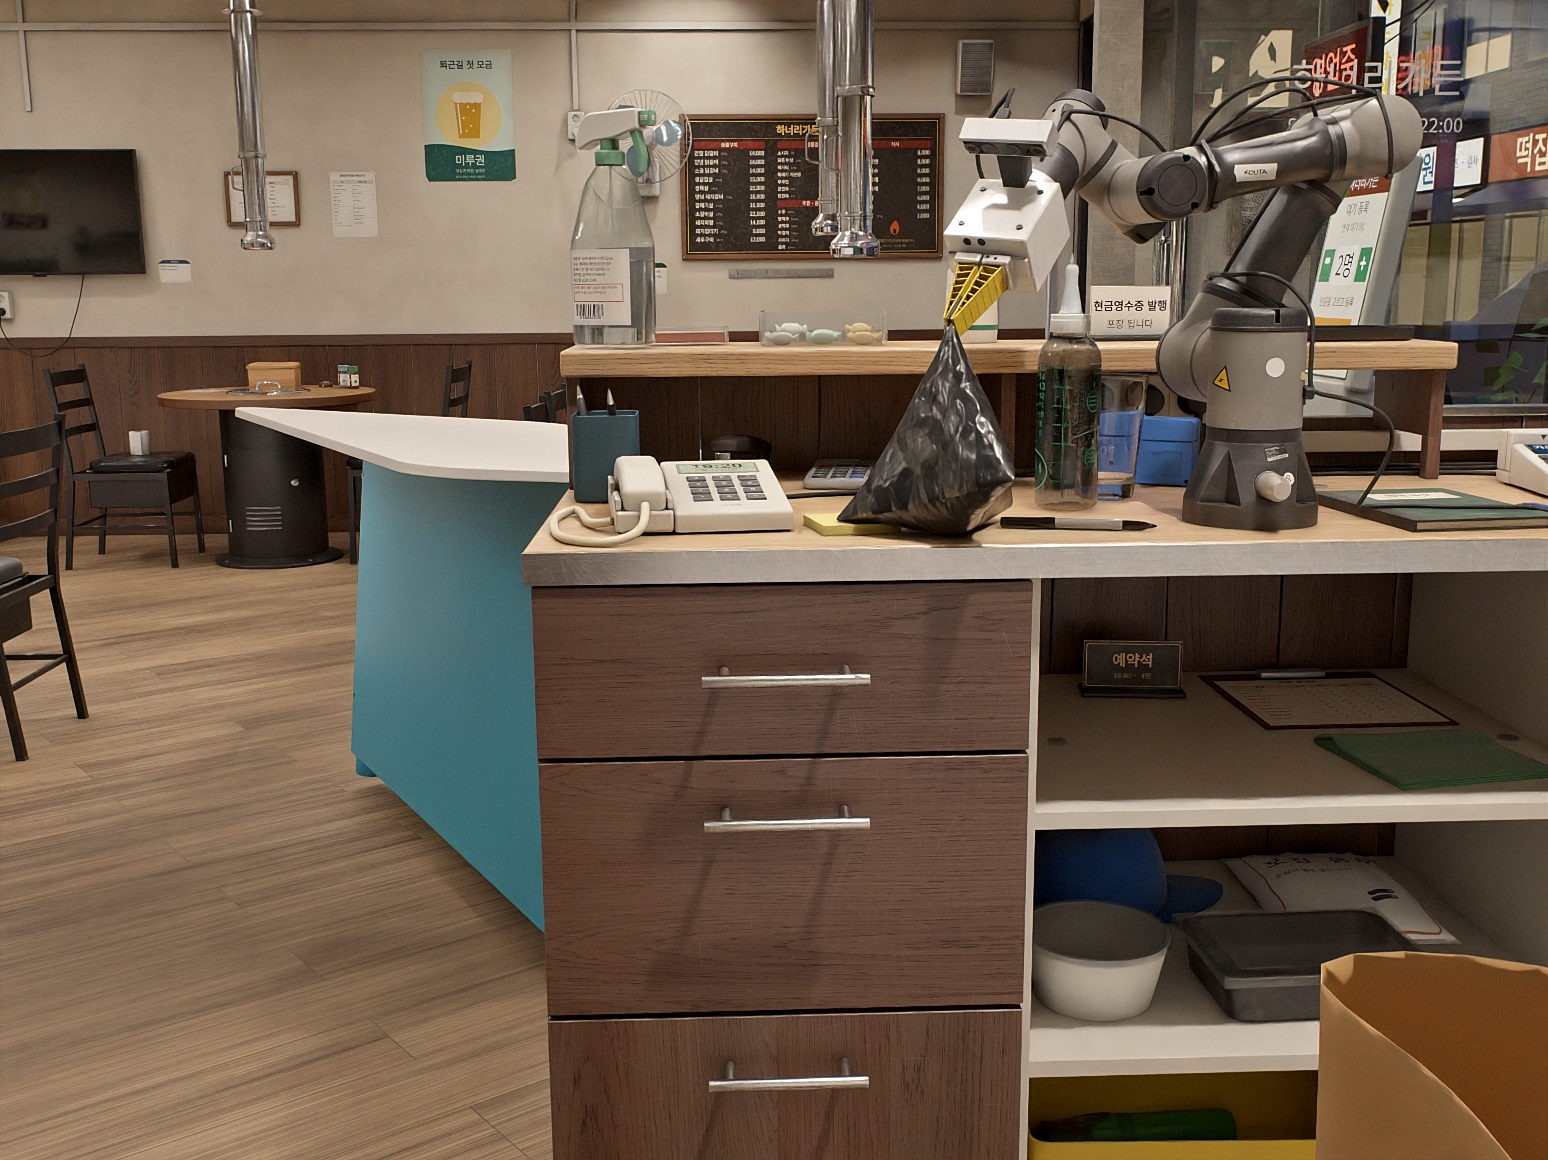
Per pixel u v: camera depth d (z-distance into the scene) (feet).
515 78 23.648
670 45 23.648
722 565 4.595
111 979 8.886
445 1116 7.397
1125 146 9.942
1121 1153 5.466
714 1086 4.768
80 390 24.270
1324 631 6.660
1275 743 5.634
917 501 4.635
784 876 4.799
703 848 4.772
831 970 4.864
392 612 11.242
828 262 24.354
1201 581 6.603
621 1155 4.955
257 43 21.167
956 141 24.085
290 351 24.286
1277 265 5.174
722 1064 4.910
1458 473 6.128
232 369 24.303
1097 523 4.838
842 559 4.606
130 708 14.579
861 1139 4.978
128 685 15.418
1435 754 5.428
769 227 24.178
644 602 4.619
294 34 23.402
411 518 10.847
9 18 23.198
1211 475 4.906
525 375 24.502
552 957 4.819
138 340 24.143
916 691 4.705
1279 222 5.164
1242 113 4.779
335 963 9.072
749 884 4.800
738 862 4.785
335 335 24.249
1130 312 6.266
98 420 24.367
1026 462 6.477
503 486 9.294
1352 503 5.124
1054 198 4.841
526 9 23.467
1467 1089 0.935
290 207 23.834
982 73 23.516
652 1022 4.873
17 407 24.280
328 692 15.096
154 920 9.707
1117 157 5.106
